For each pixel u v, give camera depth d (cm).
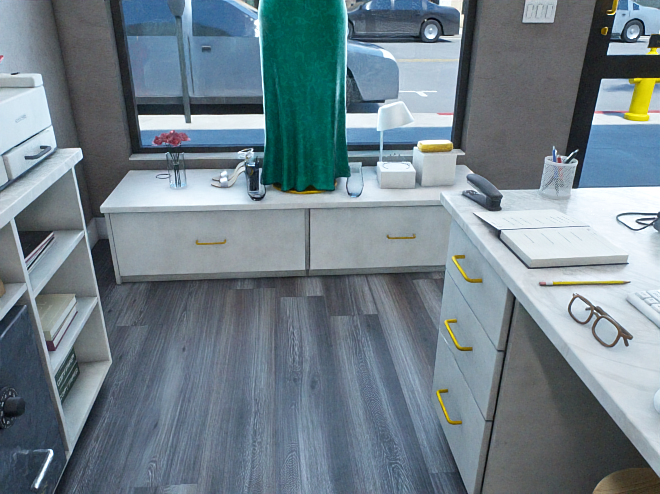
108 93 279.8
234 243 260.1
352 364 208.6
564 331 89.5
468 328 140.1
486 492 137.6
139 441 172.1
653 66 299.8
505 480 136.4
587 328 90.4
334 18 236.5
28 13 235.5
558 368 122.6
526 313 115.5
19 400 117.9
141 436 174.1
